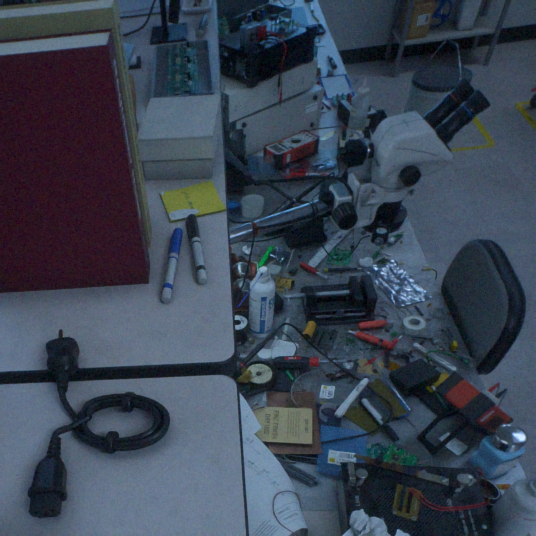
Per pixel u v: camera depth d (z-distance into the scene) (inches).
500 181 122.08
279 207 63.35
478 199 118.75
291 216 49.81
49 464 17.05
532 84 148.96
